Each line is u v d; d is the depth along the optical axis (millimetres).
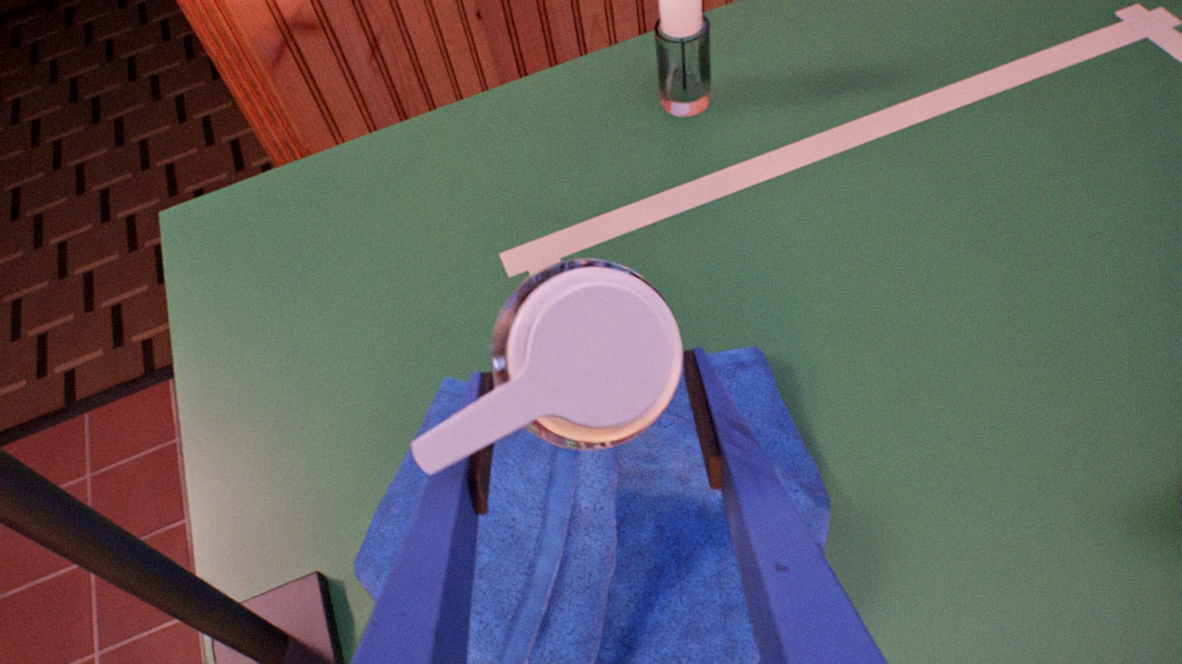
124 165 1866
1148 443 422
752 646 363
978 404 447
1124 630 374
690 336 496
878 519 419
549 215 566
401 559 116
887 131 570
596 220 558
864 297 496
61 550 275
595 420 120
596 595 378
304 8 853
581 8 1114
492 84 1142
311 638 410
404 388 501
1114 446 424
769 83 613
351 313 540
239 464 486
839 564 409
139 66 2084
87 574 1300
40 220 1798
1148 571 387
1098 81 572
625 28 1165
